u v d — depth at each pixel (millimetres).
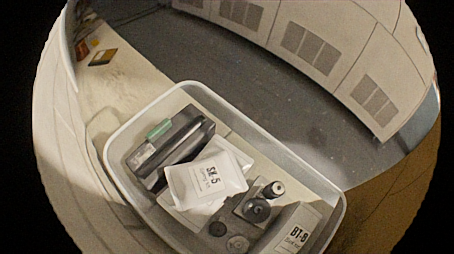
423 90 384
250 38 1134
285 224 267
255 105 918
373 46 595
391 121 723
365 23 548
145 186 262
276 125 870
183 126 343
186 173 272
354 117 1025
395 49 478
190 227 251
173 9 1508
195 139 333
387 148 933
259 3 897
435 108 364
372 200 229
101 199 171
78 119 308
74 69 474
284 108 942
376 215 178
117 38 633
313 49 899
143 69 533
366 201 249
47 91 104
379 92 715
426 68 275
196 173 273
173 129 335
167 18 1363
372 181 278
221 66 1047
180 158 310
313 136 871
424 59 262
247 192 334
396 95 618
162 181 298
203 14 1232
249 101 926
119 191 304
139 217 282
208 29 1296
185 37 1186
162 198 270
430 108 474
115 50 563
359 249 141
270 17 926
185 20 1358
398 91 593
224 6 1077
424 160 98
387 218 134
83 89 439
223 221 313
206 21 1382
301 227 248
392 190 177
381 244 88
